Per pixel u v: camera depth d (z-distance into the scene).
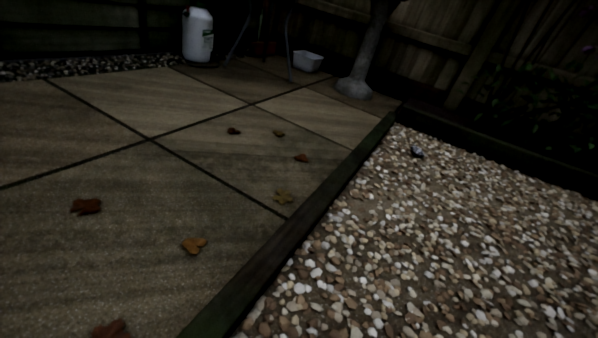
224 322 0.402
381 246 0.650
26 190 0.701
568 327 0.583
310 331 0.449
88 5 1.406
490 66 1.990
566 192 1.160
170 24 1.821
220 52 2.231
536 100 1.427
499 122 2.080
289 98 1.701
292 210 0.868
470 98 2.114
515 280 0.661
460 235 0.762
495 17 1.822
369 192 0.834
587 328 0.599
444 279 0.608
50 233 0.621
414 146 1.130
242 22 2.394
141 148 0.949
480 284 0.623
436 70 2.149
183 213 0.755
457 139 1.309
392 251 0.646
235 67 1.972
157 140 1.011
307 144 1.256
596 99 1.817
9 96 1.024
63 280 0.547
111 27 1.536
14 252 0.571
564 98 1.419
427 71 2.176
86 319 0.502
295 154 1.157
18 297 0.509
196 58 1.833
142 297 0.552
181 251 0.658
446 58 2.093
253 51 2.315
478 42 1.906
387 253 0.638
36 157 0.803
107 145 0.921
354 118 1.675
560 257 0.778
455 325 0.527
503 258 0.723
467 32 1.977
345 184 0.801
